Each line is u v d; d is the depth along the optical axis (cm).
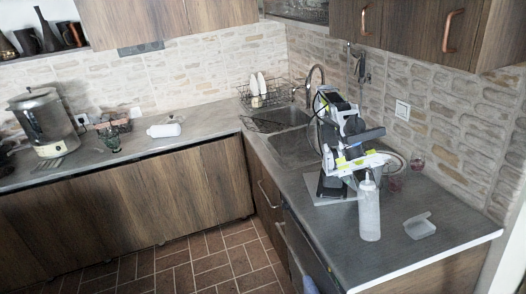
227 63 244.9
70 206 195.5
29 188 188.0
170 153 200.0
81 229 205.1
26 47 177.1
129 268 225.4
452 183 123.0
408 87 132.5
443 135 120.5
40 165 193.0
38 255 204.1
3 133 218.9
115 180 196.9
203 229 250.8
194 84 244.4
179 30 191.8
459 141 114.6
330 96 115.4
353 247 106.8
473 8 65.8
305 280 127.3
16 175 186.3
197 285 205.1
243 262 216.6
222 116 224.5
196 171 211.9
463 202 118.6
